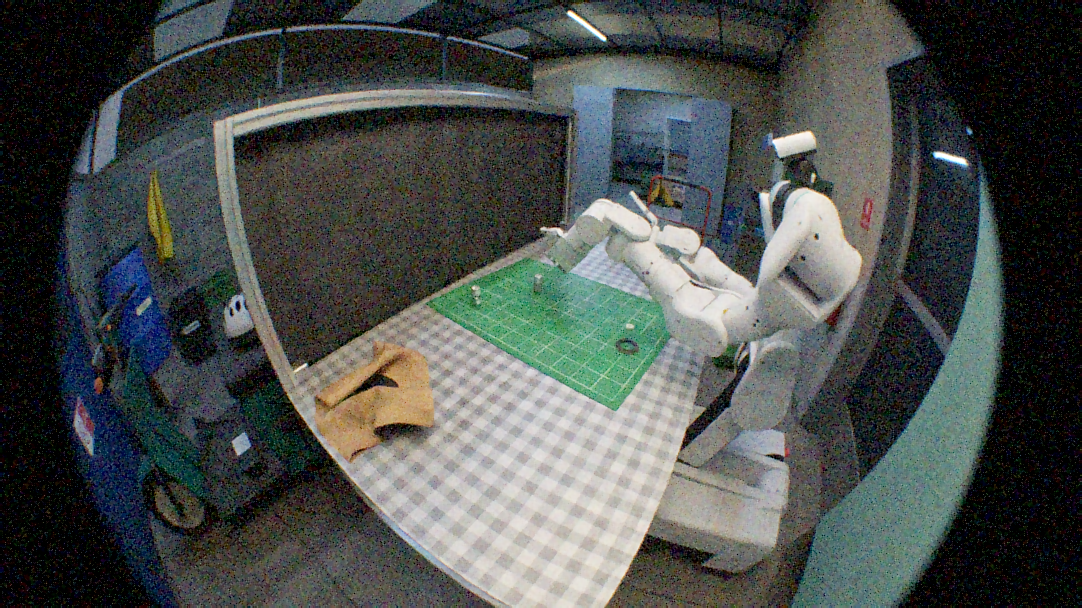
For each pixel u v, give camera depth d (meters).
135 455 0.514
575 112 1.239
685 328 0.579
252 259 0.459
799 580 0.437
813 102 1.464
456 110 0.788
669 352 0.721
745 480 0.863
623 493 0.420
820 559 0.416
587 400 0.597
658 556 0.869
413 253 0.855
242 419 0.980
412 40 3.901
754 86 2.975
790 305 0.362
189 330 1.430
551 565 0.324
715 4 1.467
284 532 0.798
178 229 1.332
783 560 0.649
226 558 0.524
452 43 4.606
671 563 0.831
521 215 1.231
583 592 0.285
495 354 0.715
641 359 0.697
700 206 4.316
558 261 0.855
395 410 0.477
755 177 3.683
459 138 0.842
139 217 0.873
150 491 0.316
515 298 0.928
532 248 1.287
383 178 0.699
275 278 0.529
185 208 1.343
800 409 1.345
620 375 0.653
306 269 0.586
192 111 1.486
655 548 0.825
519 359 0.700
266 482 0.767
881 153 0.601
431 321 0.823
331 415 0.491
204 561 0.419
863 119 0.696
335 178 0.578
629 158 7.963
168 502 0.407
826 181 1.426
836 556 0.341
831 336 1.192
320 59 2.803
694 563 0.807
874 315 0.850
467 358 0.700
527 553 0.341
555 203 1.442
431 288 0.942
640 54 3.698
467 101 0.749
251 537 0.697
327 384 0.597
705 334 0.535
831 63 0.859
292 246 0.539
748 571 0.695
